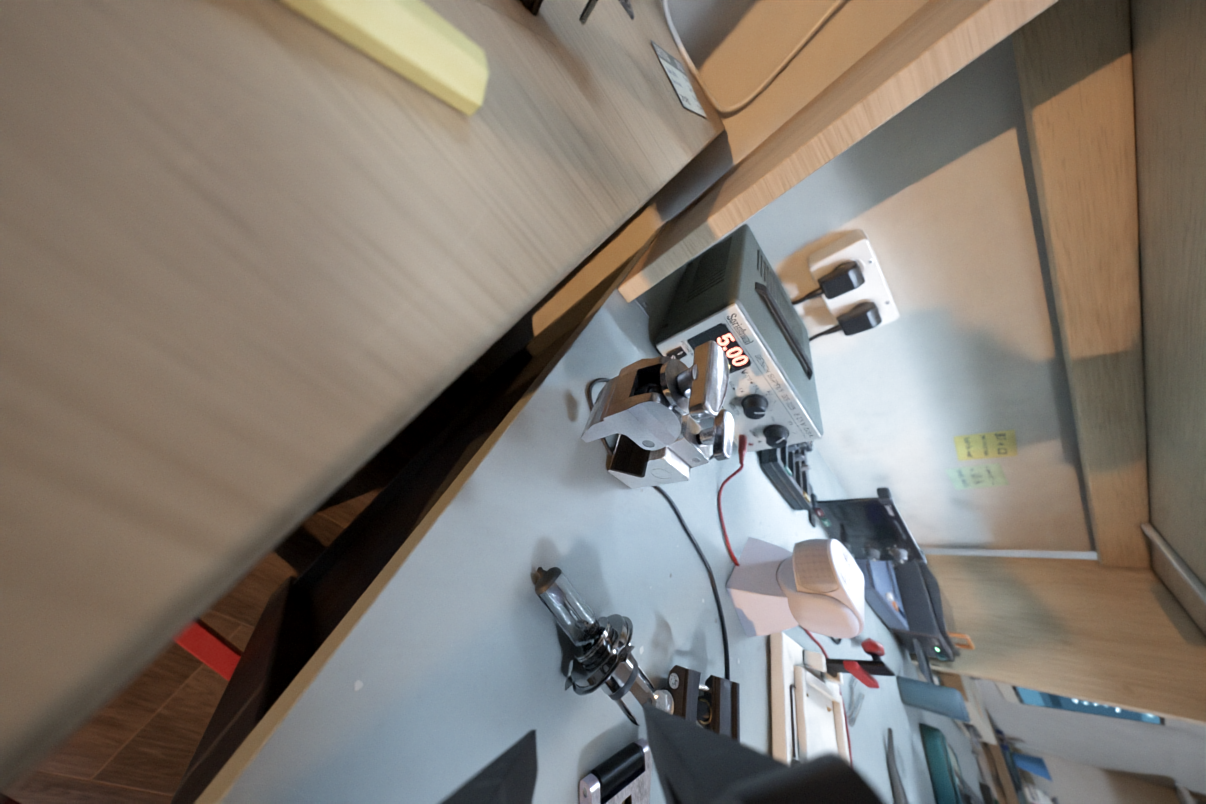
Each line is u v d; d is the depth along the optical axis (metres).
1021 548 0.716
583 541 0.206
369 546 0.418
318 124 0.055
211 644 0.459
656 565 0.245
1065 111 0.293
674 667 0.209
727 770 0.061
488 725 0.141
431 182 0.068
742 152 0.423
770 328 0.318
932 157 0.367
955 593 0.728
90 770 0.437
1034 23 0.269
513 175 0.088
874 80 0.198
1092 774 1.418
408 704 0.126
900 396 0.574
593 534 0.213
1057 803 1.342
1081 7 0.258
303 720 0.107
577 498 0.213
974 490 0.655
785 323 0.341
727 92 0.389
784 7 0.332
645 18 0.272
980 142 0.347
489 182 0.080
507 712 0.148
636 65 0.208
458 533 0.157
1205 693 0.487
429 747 0.126
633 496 0.251
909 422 0.603
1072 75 0.280
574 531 0.203
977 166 0.359
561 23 0.143
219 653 0.461
